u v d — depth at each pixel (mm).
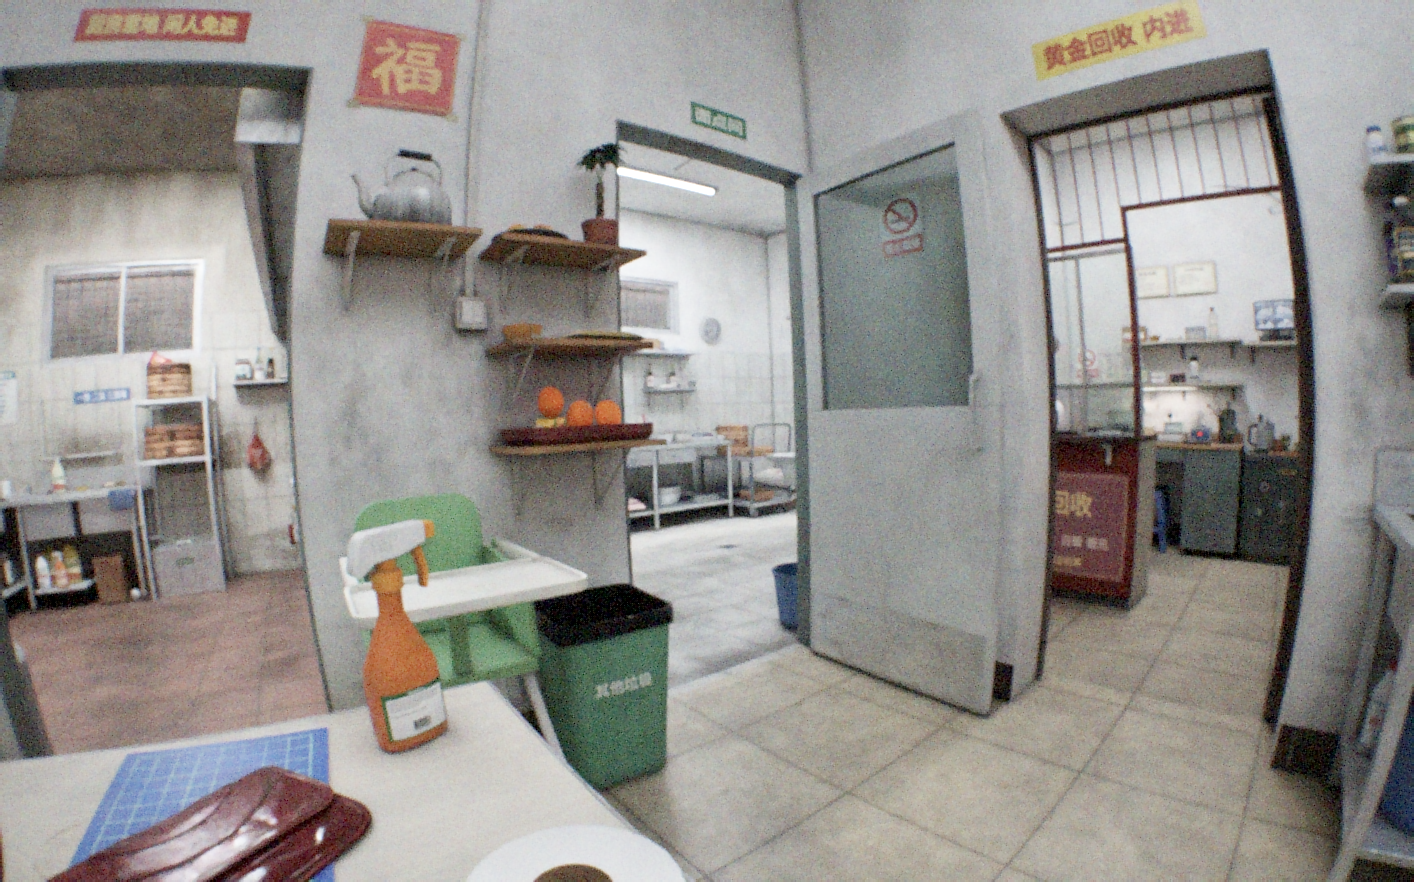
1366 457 1010
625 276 6078
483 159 1587
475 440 1645
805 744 1807
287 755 476
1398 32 693
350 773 468
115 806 329
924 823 1344
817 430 2443
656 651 1637
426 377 1545
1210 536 3360
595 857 263
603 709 1558
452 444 1603
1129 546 2654
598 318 1871
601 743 1565
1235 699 1615
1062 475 2933
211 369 3713
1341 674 1055
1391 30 707
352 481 1430
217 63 1058
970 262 1776
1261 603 2434
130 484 3316
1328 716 1074
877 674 2253
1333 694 1069
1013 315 1833
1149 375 4007
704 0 2046
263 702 1936
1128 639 2319
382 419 1474
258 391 3974
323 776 451
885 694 2117
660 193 5632
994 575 1806
